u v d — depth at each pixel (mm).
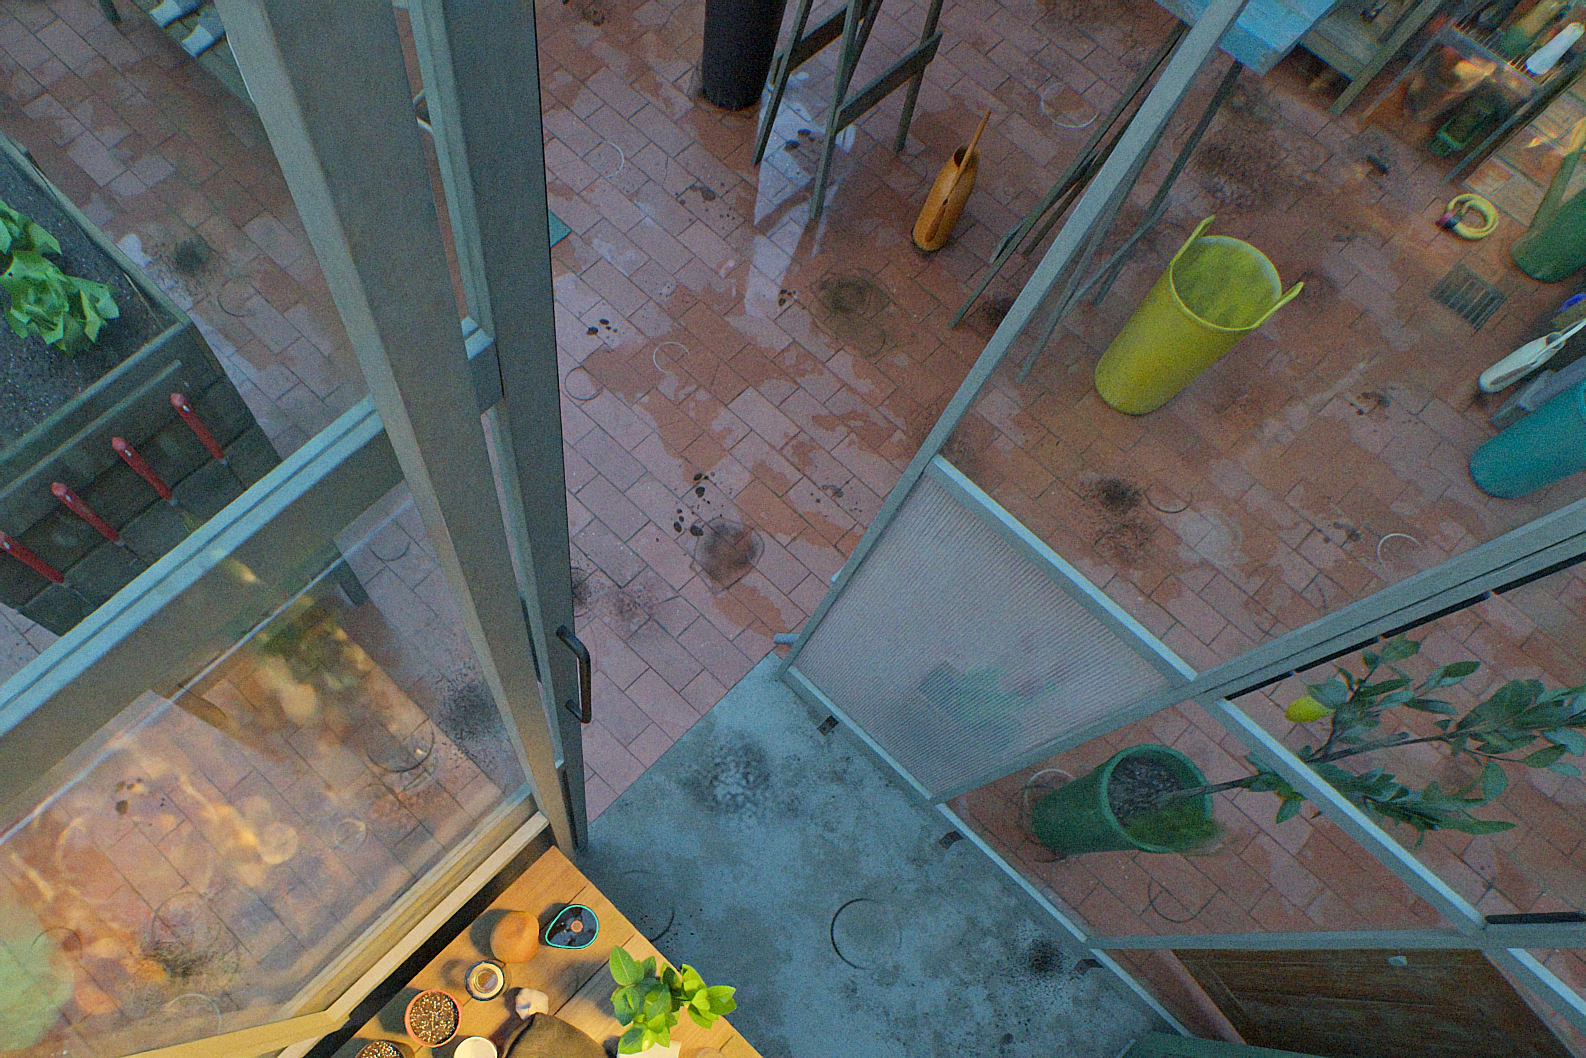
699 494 1866
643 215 2024
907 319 1976
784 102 2106
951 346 1962
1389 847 893
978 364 836
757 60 1971
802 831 1707
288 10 124
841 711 1700
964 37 2163
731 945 1655
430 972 845
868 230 2028
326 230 163
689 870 1685
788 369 1940
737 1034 838
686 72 2121
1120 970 1600
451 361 210
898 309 1981
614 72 2115
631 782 1722
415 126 154
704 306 1972
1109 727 1090
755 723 1754
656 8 2163
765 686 1772
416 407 214
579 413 1904
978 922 1674
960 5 2187
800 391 1928
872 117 2101
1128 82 2142
